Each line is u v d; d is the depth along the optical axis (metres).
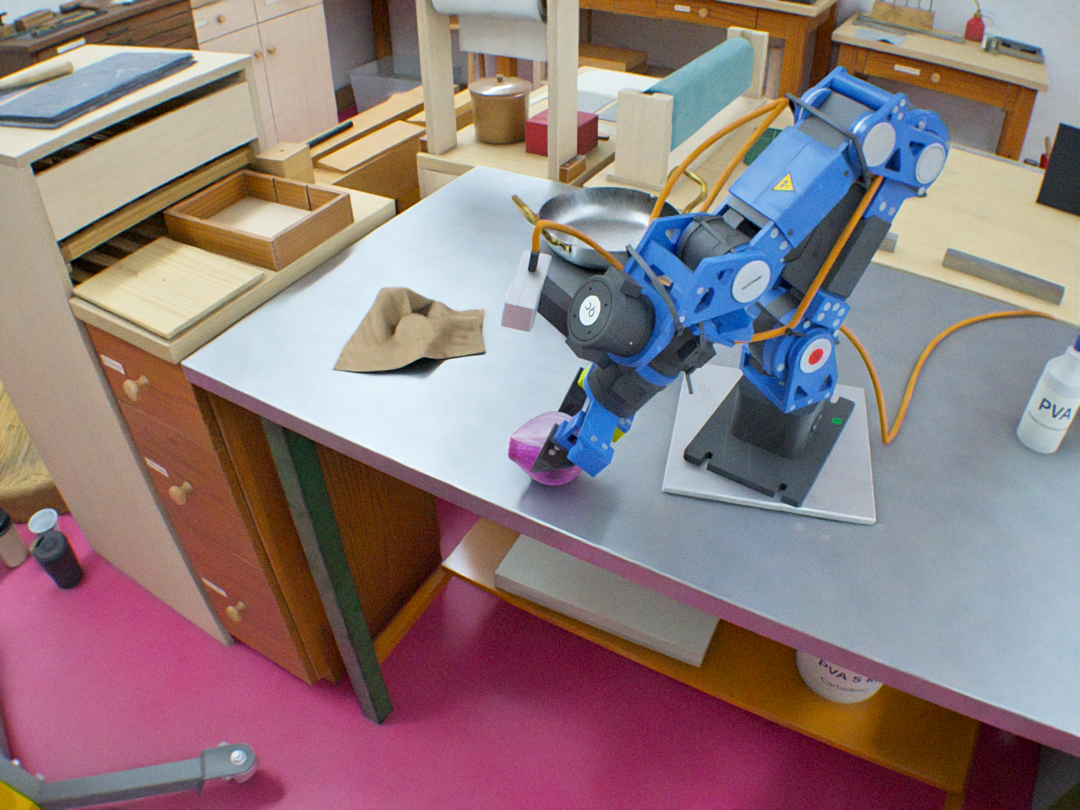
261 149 1.267
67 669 1.538
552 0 1.181
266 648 1.476
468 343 0.943
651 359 0.618
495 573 1.474
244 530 1.163
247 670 1.567
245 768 1.292
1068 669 0.588
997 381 0.896
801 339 0.685
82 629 1.622
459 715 1.502
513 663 1.595
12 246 1.037
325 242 1.116
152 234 1.201
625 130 1.312
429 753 1.437
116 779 1.260
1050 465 0.781
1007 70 2.386
